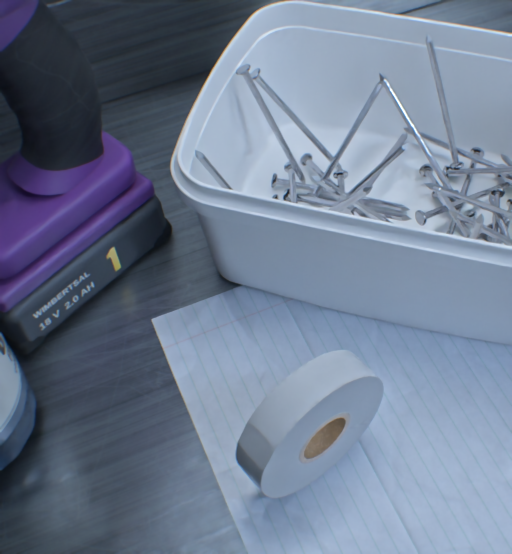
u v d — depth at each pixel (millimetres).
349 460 437
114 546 409
